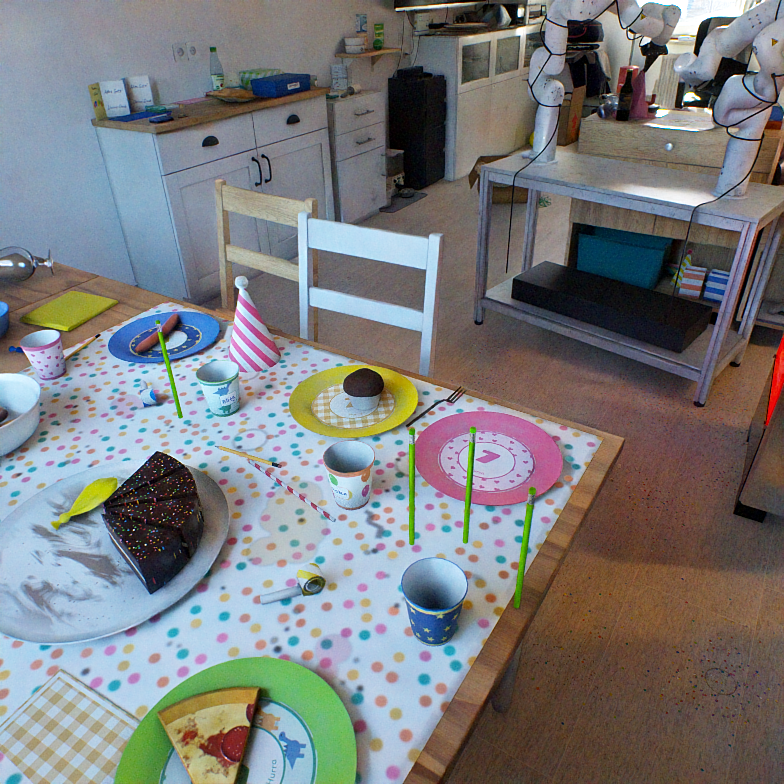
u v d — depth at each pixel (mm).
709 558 1758
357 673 683
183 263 2991
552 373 2599
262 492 931
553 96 2424
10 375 1084
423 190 4900
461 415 1060
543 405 2408
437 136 4775
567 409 2382
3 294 1570
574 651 1527
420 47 4671
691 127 2531
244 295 1177
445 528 861
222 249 2022
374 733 627
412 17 4669
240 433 1054
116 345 1303
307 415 1077
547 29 2335
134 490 844
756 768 1286
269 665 680
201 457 1003
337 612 750
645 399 2424
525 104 5792
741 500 1864
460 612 746
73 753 614
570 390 2490
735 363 2592
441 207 4523
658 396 2439
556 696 1432
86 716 645
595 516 1908
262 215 1867
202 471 974
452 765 610
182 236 2940
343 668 688
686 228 2687
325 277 3503
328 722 627
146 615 735
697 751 1319
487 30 4918
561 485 927
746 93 1898
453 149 4925
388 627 731
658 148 2596
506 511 885
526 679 1469
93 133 2866
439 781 588
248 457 994
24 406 1092
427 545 836
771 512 1829
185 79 3192
